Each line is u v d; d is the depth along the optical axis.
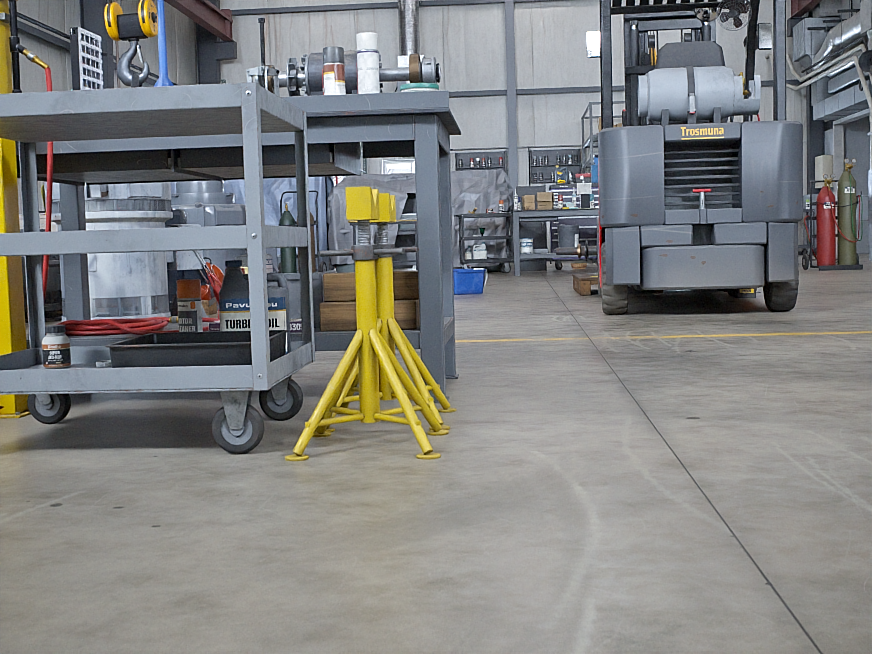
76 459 2.584
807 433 2.648
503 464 2.393
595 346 4.900
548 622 1.399
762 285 6.318
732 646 1.296
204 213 8.267
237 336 2.909
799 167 6.265
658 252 6.346
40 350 3.168
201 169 3.486
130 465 2.496
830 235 13.318
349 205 2.540
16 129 2.779
